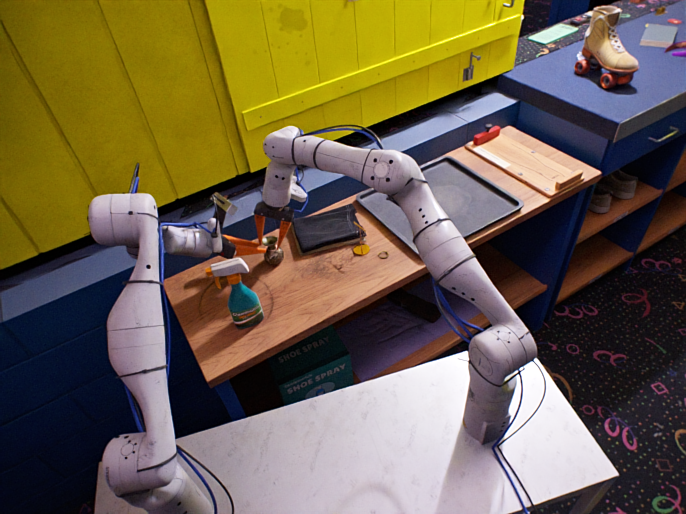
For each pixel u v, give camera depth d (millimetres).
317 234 1484
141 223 818
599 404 1955
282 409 1174
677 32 1979
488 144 1787
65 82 1144
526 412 1105
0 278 1401
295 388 1593
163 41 1203
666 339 2140
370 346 1907
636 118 1568
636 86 1691
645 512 1660
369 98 1599
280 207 1290
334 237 1471
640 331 2183
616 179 2065
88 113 1208
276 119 1455
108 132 1259
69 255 1444
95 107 1209
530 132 1868
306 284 1383
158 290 841
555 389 1139
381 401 1162
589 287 2396
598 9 1682
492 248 2236
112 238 819
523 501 971
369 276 1381
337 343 1641
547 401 1119
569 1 3985
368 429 1114
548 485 988
